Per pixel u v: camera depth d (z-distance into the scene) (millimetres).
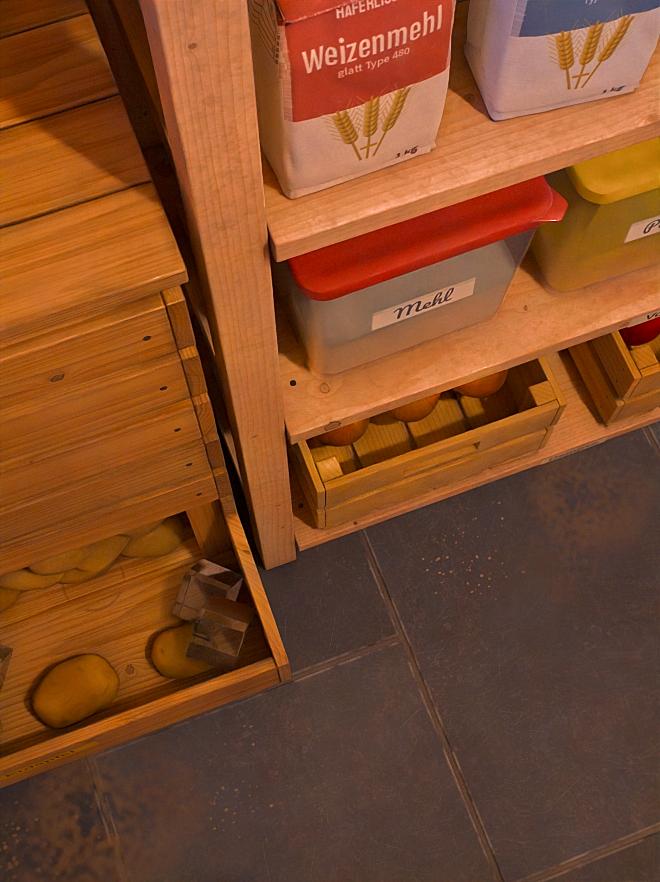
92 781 1353
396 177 717
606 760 1362
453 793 1349
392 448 1388
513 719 1378
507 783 1353
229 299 761
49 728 1227
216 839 1331
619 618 1420
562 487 1478
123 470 932
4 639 1260
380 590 1432
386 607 1424
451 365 1034
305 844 1329
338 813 1341
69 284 660
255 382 899
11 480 864
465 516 1465
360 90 627
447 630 1415
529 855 1326
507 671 1398
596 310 1053
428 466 1278
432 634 1413
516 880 1316
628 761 1362
